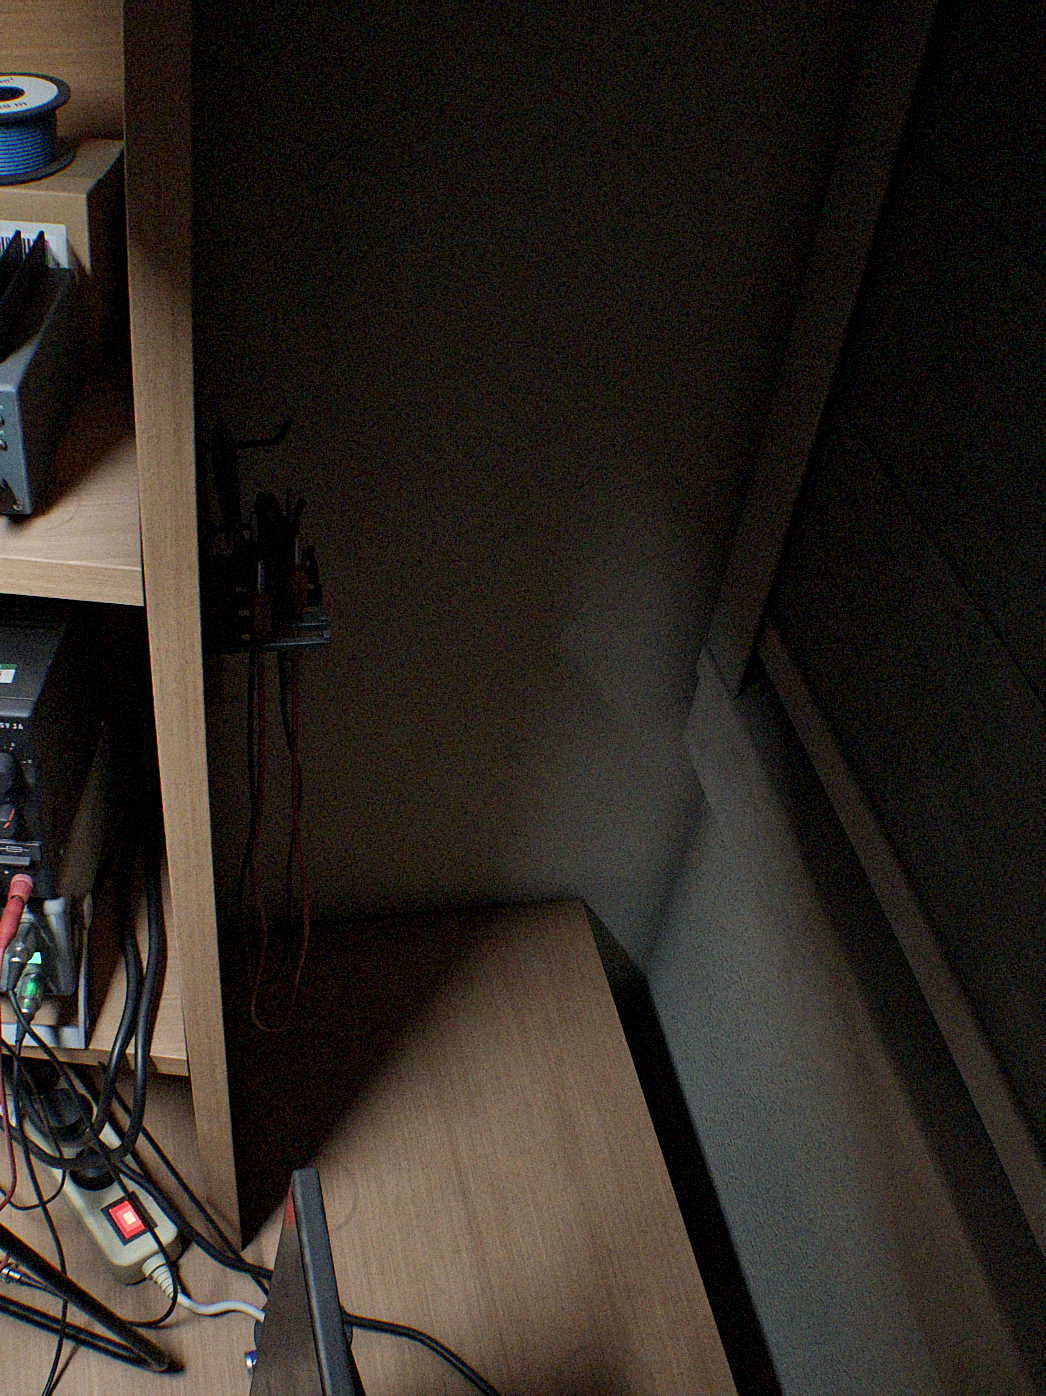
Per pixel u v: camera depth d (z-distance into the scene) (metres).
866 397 0.791
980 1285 0.686
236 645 0.616
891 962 0.832
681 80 0.741
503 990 1.177
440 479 0.906
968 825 0.717
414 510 0.919
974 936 0.716
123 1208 0.945
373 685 1.024
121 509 0.566
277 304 0.791
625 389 0.886
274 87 0.697
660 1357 0.957
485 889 1.227
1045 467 0.628
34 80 0.581
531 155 0.757
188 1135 1.042
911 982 0.823
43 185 0.572
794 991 0.919
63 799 0.749
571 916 1.243
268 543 0.695
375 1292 0.970
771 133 0.775
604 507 0.952
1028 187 0.616
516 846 1.193
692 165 0.781
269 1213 1.005
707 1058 1.226
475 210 0.775
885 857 0.797
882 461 0.780
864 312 0.783
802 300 0.828
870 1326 0.931
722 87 0.749
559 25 0.705
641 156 0.771
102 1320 0.815
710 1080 1.221
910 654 0.765
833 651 0.857
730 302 0.854
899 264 0.738
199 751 0.612
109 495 0.572
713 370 0.889
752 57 0.738
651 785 1.174
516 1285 0.987
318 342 0.815
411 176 0.751
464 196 0.767
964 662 0.710
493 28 0.699
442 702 1.051
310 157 0.730
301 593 0.629
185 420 0.493
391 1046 1.124
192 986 0.736
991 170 0.644
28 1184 0.993
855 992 0.819
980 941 0.710
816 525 0.866
